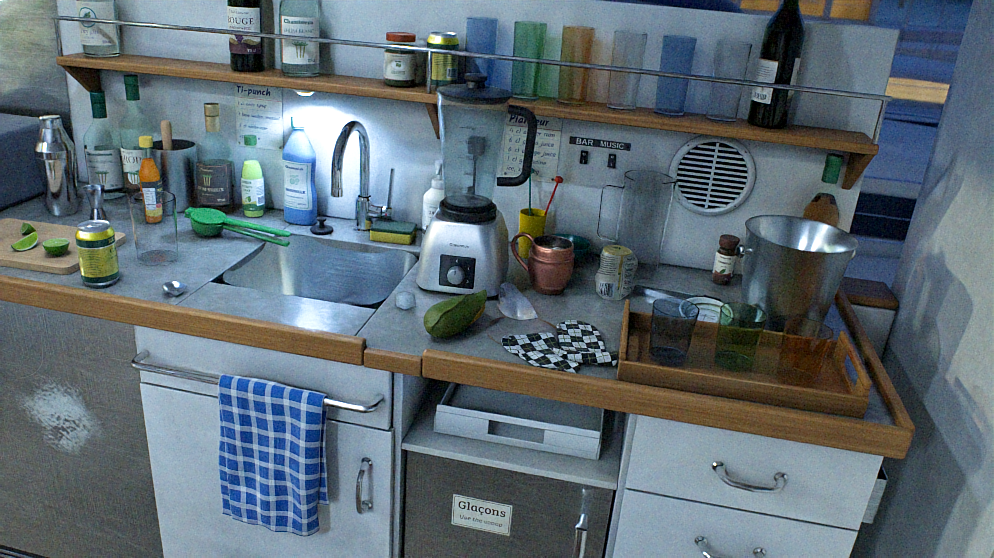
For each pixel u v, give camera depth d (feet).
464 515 4.612
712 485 4.018
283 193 5.781
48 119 5.388
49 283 4.485
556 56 5.183
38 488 5.323
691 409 3.821
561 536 4.514
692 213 5.380
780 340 4.391
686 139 5.200
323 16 5.427
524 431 4.585
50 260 4.773
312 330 4.178
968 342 4.247
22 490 5.371
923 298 4.987
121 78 5.958
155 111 6.001
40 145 5.415
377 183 5.817
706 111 5.104
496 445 4.470
